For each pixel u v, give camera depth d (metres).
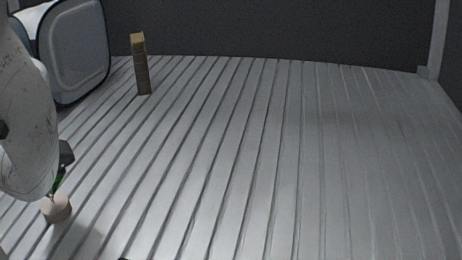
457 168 0.608
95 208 0.565
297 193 0.603
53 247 0.485
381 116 0.819
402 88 0.945
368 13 0.983
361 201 0.557
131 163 0.686
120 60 1.232
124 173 0.657
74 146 0.737
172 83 1.003
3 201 0.571
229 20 1.104
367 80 1.010
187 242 0.503
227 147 0.712
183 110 0.864
